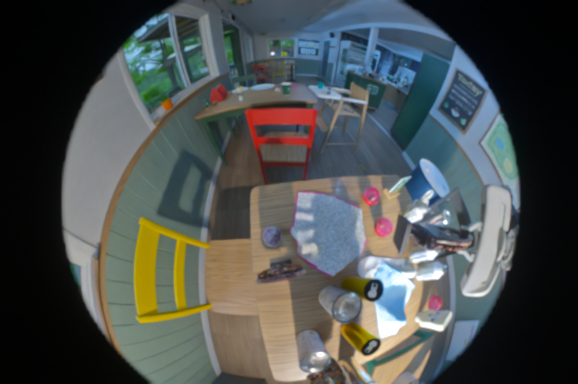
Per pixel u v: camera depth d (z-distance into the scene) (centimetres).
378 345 12.6
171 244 62.5
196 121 92.2
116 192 24.8
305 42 305.5
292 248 36.3
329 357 13.2
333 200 43.0
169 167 65.7
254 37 261.2
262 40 282.4
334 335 23.4
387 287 28.8
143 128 36.9
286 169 148.2
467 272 6.6
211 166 129.7
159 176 56.5
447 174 91.7
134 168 36.0
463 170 64.0
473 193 51.7
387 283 29.4
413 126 141.2
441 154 95.5
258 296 29.6
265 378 43.2
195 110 86.8
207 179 120.9
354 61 266.4
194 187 97.6
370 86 197.2
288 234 38.3
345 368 13.7
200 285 81.3
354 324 22.2
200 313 66.7
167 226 61.7
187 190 87.4
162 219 57.9
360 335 16.6
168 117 55.5
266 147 100.4
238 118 215.7
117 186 25.4
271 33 254.4
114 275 15.1
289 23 163.3
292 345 22.2
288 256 35.2
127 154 29.8
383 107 299.9
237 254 61.9
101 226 14.7
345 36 184.4
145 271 22.5
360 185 47.3
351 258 33.1
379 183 48.1
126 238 28.8
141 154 39.6
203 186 112.8
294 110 55.5
